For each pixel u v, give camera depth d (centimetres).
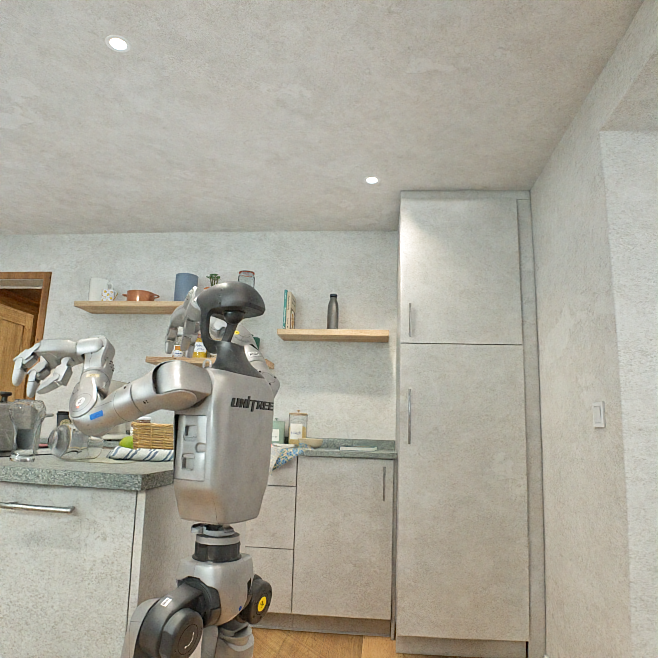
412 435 252.9
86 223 339.3
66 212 322.0
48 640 99.6
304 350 327.5
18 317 451.8
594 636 179.4
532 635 232.8
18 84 197.9
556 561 222.7
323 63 184.1
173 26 167.8
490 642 237.6
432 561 241.0
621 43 165.0
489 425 250.4
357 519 267.0
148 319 341.3
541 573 237.6
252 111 214.0
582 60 176.2
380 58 180.5
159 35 171.9
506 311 260.1
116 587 100.4
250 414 103.3
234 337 130.1
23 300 554.9
